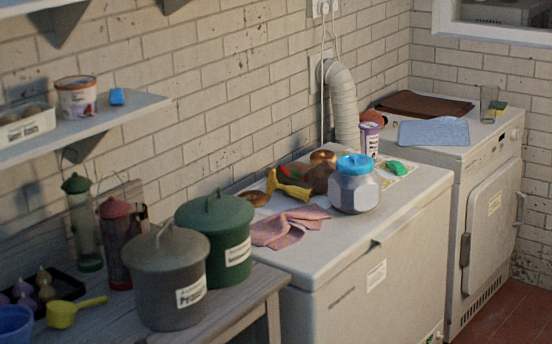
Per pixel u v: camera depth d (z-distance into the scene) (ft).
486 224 9.743
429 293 8.752
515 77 10.313
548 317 10.557
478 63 10.573
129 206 6.136
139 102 6.482
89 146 6.526
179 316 5.685
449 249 9.476
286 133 9.191
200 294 5.755
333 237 7.192
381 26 10.407
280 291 6.880
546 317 10.559
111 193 6.987
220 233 5.973
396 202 7.819
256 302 6.117
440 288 8.988
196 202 6.289
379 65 10.604
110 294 6.259
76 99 6.033
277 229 7.270
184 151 7.821
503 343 10.065
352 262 7.072
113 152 7.054
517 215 11.053
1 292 6.188
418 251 8.235
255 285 6.292
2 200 6.214
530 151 10.567
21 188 6.335
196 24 7.542
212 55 7.830
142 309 5.733
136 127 7.213
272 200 7.970
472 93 10.795
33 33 6.092
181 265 5.473
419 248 8.238
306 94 9.342
